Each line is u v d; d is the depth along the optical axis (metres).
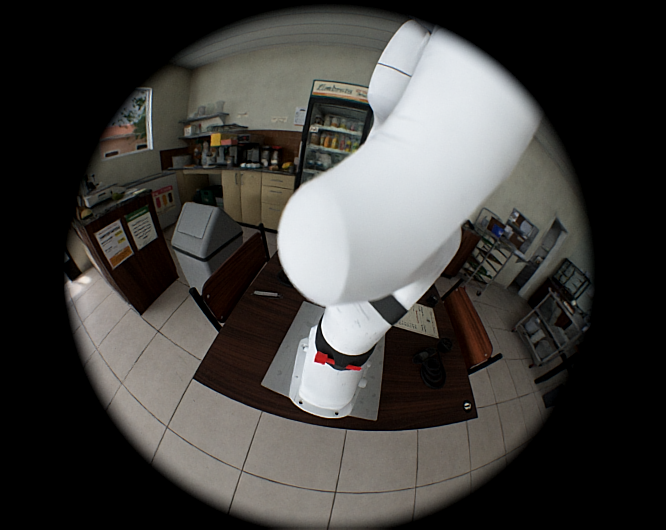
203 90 1.310
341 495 0.374
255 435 0.581
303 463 0.511
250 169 1.644
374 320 0.203
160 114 1.089
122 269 0.635
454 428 0.678
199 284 0.895
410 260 0.095
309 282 0.098
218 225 0.759
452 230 0.085
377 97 0.175
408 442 0.639
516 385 0.883
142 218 0.731
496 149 0.052
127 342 0.628
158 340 0.775
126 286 0.682
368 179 0.080
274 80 1.321
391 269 0.095
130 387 0.437
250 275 0.627
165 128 1.327
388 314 0.201
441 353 0.434
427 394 0.325
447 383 0.350
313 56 1.071
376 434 0.689
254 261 0.648
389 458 0.560
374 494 0.375
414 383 0.350
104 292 0.759
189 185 1.987
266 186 1.793
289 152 1.999
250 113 1.647
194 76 1.092
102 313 0.627
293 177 1.688
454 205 0.075
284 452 0.544
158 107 0.979
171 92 0.996
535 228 1.735
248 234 2.128
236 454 0.461
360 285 0.095
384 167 0.078
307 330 0.419
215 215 0.722
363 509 0.299
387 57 0.113
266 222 2.103
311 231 0.085
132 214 0.635
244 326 0.397
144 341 0.712
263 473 0.418
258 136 1.706
